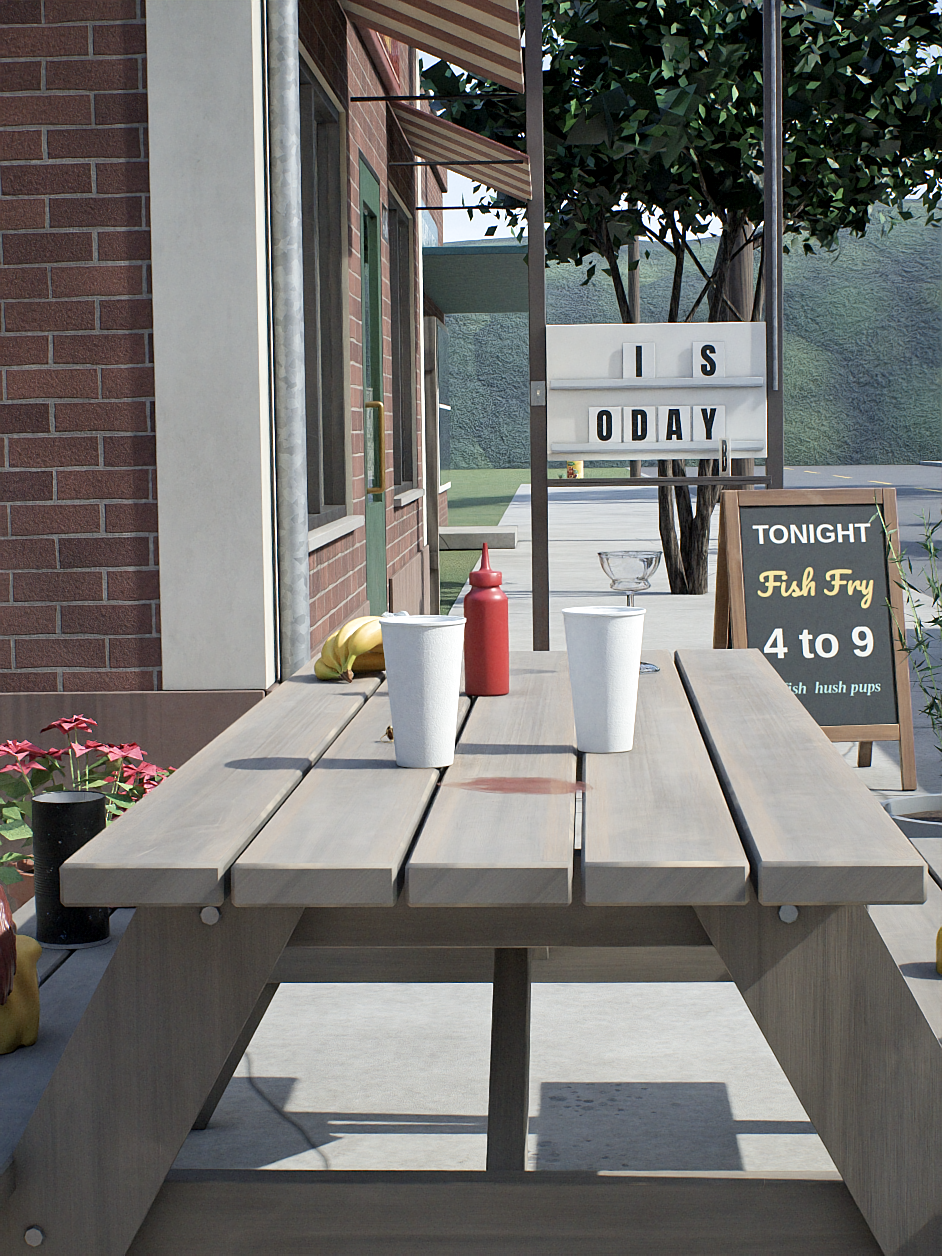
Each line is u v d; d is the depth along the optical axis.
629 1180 2.120
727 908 2.045
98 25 4.805
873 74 13.628
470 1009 4.270
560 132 14.627
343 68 6.998
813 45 13.923
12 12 4.809
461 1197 2.122
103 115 4.822
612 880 1.858
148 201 4.834
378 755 2.498
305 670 3.418
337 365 7.083
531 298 10.411
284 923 2.069
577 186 14.993
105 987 2.083
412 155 10.572
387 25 6.889
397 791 2.243
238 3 4.785
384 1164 3.365
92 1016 2.086
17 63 4.818
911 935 2.962
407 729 2.390
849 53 13.400
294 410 4.993
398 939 2.104
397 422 9.800
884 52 13.249
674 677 3.245
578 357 10.417
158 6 4.791
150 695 4.911
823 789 2.215
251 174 4.816
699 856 1.876
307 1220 2.132
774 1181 2.110
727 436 10.425
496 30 6.134
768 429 10.425
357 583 7.303
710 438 10.421
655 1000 4.316
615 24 13.509
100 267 4.851
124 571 4.907
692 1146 3.427
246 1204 2.134
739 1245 2.112
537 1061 3.908
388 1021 4.191
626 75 13.624
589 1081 3.782
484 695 3.040
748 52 13.357
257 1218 2.135
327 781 2.315
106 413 4.878
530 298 10.411
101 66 4.813
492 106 14.514
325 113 6.811
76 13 4.805
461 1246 2.127
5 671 4.936
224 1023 2.080
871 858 1.855
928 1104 2.051
